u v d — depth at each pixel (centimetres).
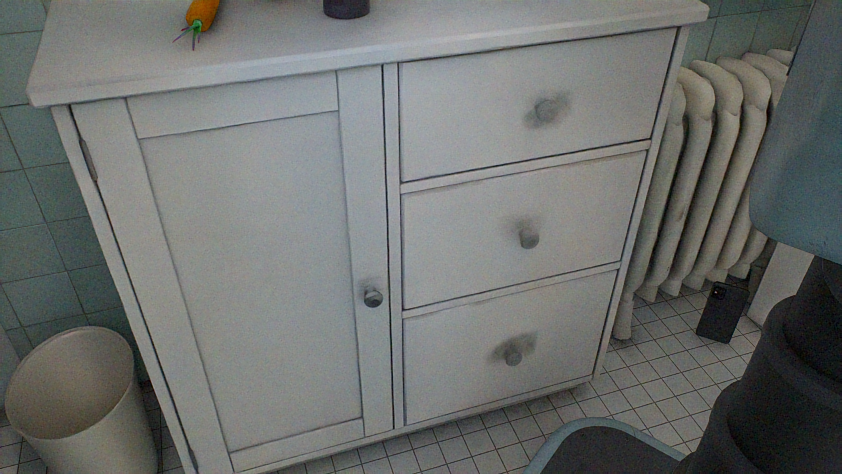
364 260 96.8
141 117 74.0
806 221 34.6
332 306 101.0
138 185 78.6
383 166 88.2
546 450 104.1
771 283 151.2
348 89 80.0
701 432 135.6
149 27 80.5
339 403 115.0
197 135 77.9
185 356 96.6
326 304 100.3
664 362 150.2
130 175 77.5
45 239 117.5
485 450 131.8
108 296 128.6
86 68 71.1
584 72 89.7
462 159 91.7
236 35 78.7
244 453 113.7
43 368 117.3
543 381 130.0
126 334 135.4
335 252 95.0
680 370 148.4
